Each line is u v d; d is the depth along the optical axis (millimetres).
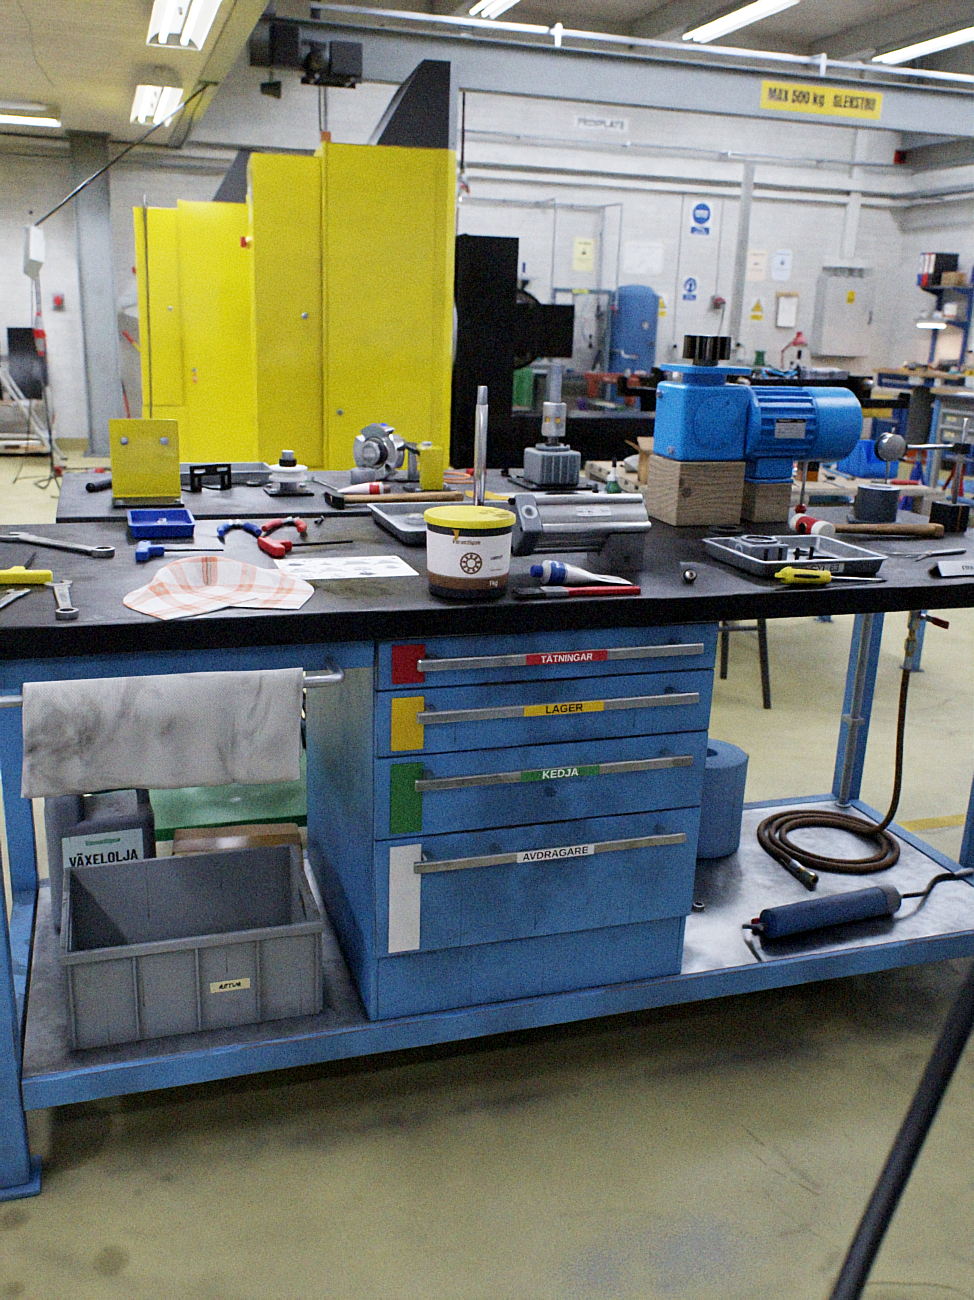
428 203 4929
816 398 2367
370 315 5009
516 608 1672
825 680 4395
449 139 4876
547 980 1954
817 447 2384
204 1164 1814
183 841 2210
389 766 1730
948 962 2464
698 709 1869
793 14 10414
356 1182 1787
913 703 4159
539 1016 1949
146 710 1476
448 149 4884
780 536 2098
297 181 4860
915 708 4105
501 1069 2066
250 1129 1894
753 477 2400
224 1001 1831
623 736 1841
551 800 1833
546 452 2767
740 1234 1710
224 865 2068
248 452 8239
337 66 6351
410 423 5181
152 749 1494
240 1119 1917
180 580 1655
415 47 6581
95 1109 1929
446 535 1659
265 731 1531
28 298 9986
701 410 2277
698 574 1902
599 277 11420
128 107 8092
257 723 1528
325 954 2063
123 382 10412
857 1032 2209
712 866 2445
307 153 10336
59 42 6124
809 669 4528
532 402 11636
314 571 1828
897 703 4153
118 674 1574
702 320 11942
